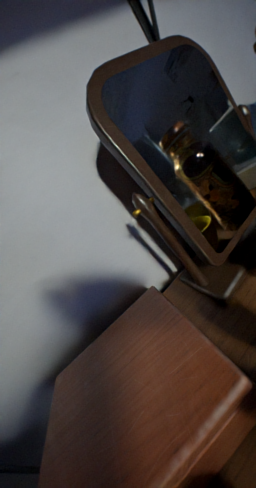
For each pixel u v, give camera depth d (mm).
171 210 149
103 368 131
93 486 75
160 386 93
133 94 130
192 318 183
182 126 151
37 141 171
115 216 226
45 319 205
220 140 173
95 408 107
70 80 175
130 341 136
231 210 182
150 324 137
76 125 186
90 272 223
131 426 86
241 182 190
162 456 69
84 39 174
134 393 99
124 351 132
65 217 197
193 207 158
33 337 201
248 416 84
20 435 213
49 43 161
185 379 88
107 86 121
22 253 182
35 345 204
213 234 171
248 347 128
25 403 209
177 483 69
